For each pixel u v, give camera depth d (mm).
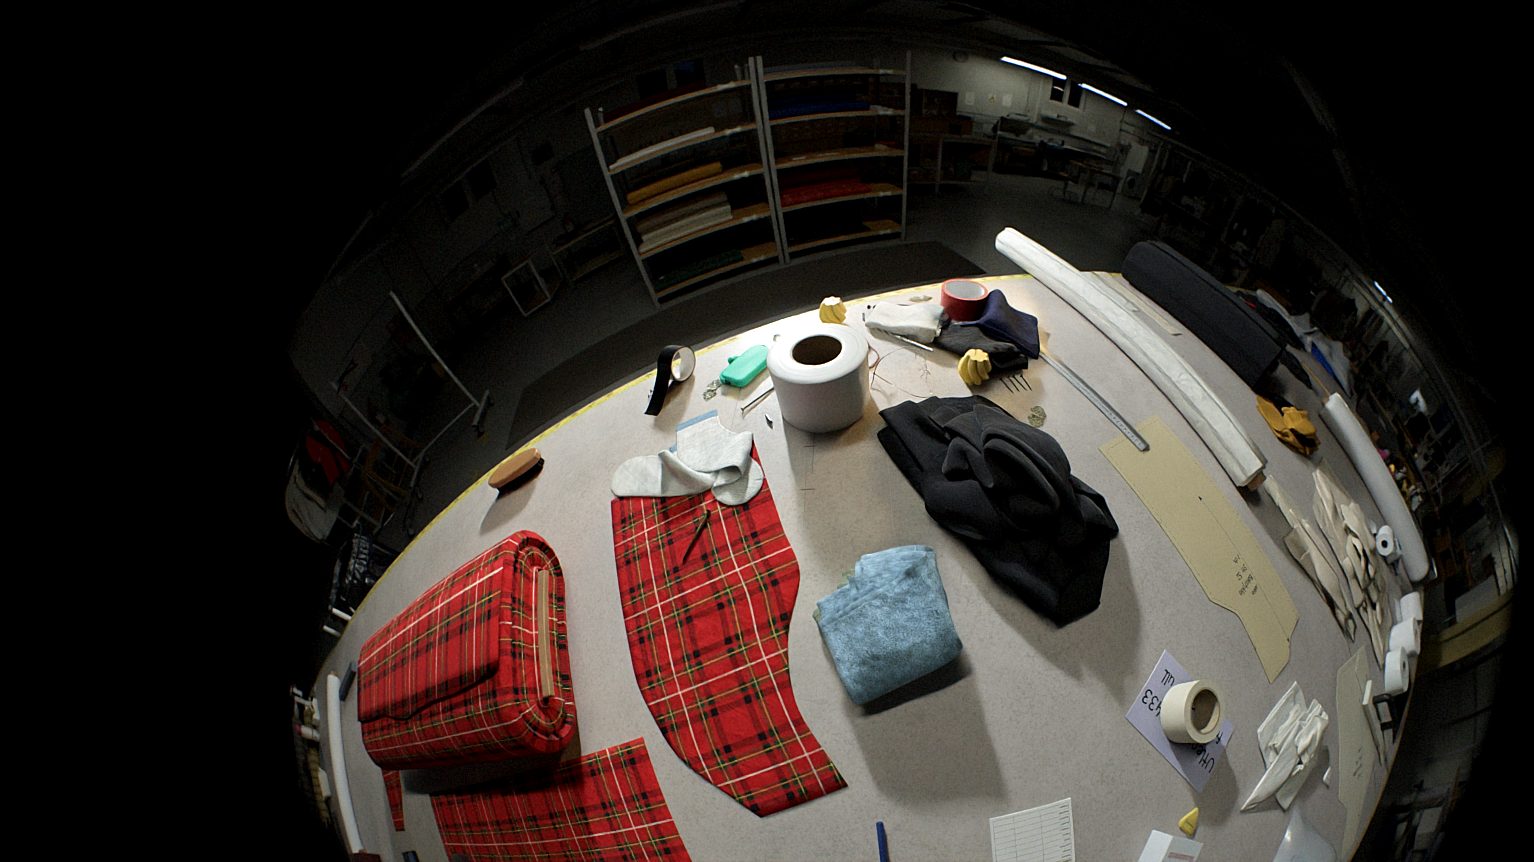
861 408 568
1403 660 275
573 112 1454
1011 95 3508
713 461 541
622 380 1974
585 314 2515
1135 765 361
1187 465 560
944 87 3299
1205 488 539
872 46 2318
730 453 536
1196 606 448
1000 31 1950
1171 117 3416
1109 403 618
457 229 1647
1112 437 580
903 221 2571
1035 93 3437
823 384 480
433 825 215
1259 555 481
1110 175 3664
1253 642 415
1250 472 487
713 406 603
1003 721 396
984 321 634
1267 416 641
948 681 417
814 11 1427
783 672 419
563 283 3117
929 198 3539
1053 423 587
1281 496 534
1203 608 446
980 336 629
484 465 1743
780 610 451
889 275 2412
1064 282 727
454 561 470
